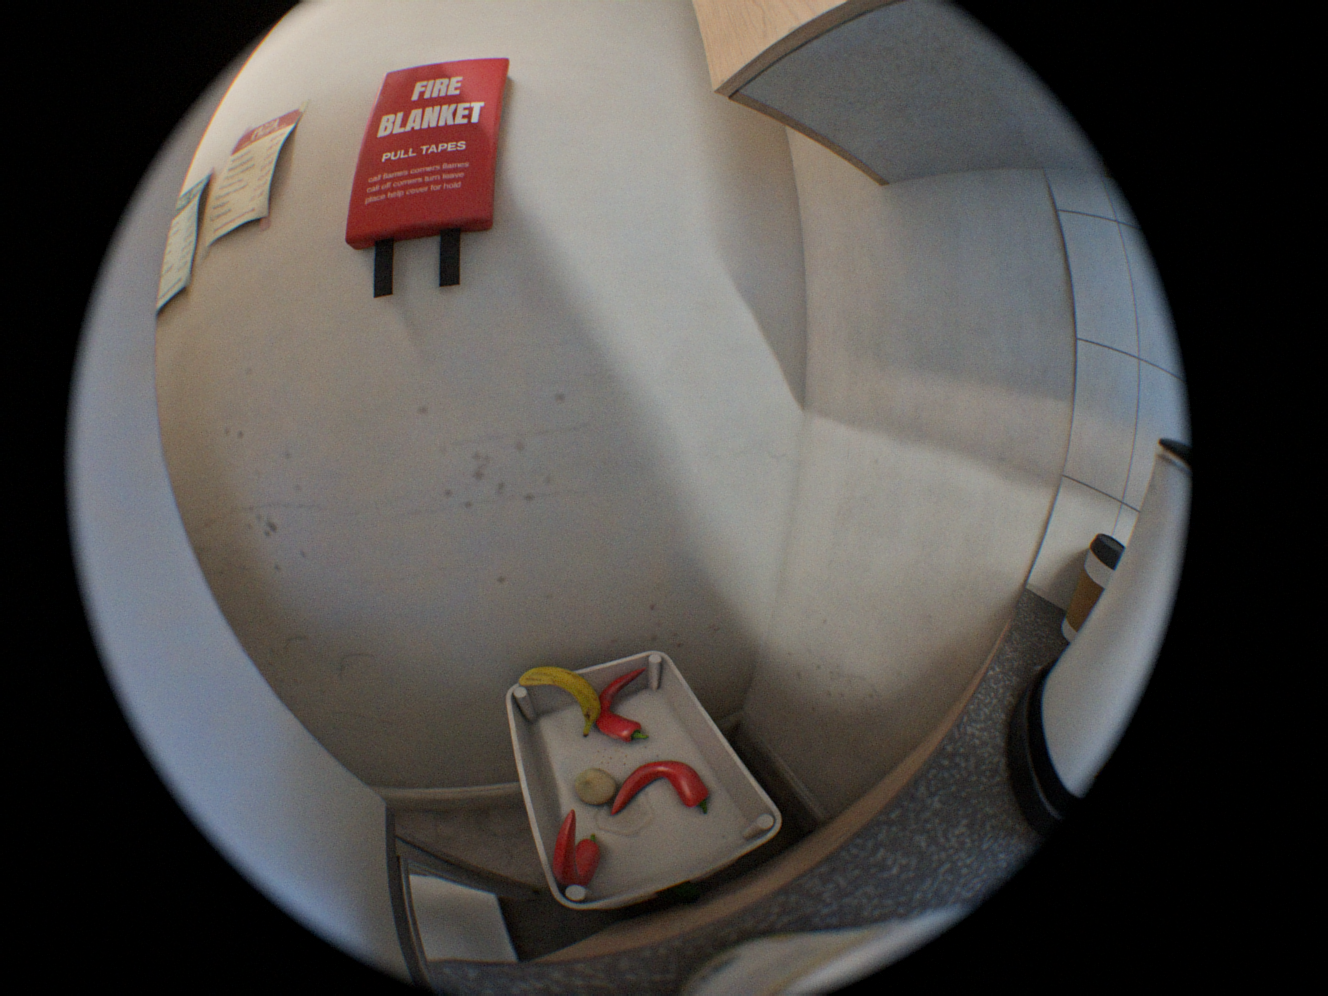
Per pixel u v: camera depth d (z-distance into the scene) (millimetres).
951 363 300
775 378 536
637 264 409
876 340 408
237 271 197
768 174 427
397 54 160
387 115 195
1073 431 141
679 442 503
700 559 583
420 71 179
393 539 390
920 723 317
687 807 325
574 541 487
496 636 484
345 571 371
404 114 204
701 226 421
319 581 357
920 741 296
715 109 361
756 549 630
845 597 514
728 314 475
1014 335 202
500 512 437
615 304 415
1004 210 147
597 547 503
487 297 359
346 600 379
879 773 362
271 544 313
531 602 490
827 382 516
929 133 145
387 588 401
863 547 478
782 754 654
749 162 410
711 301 459
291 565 333
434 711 482
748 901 73
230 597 283
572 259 380
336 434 330
